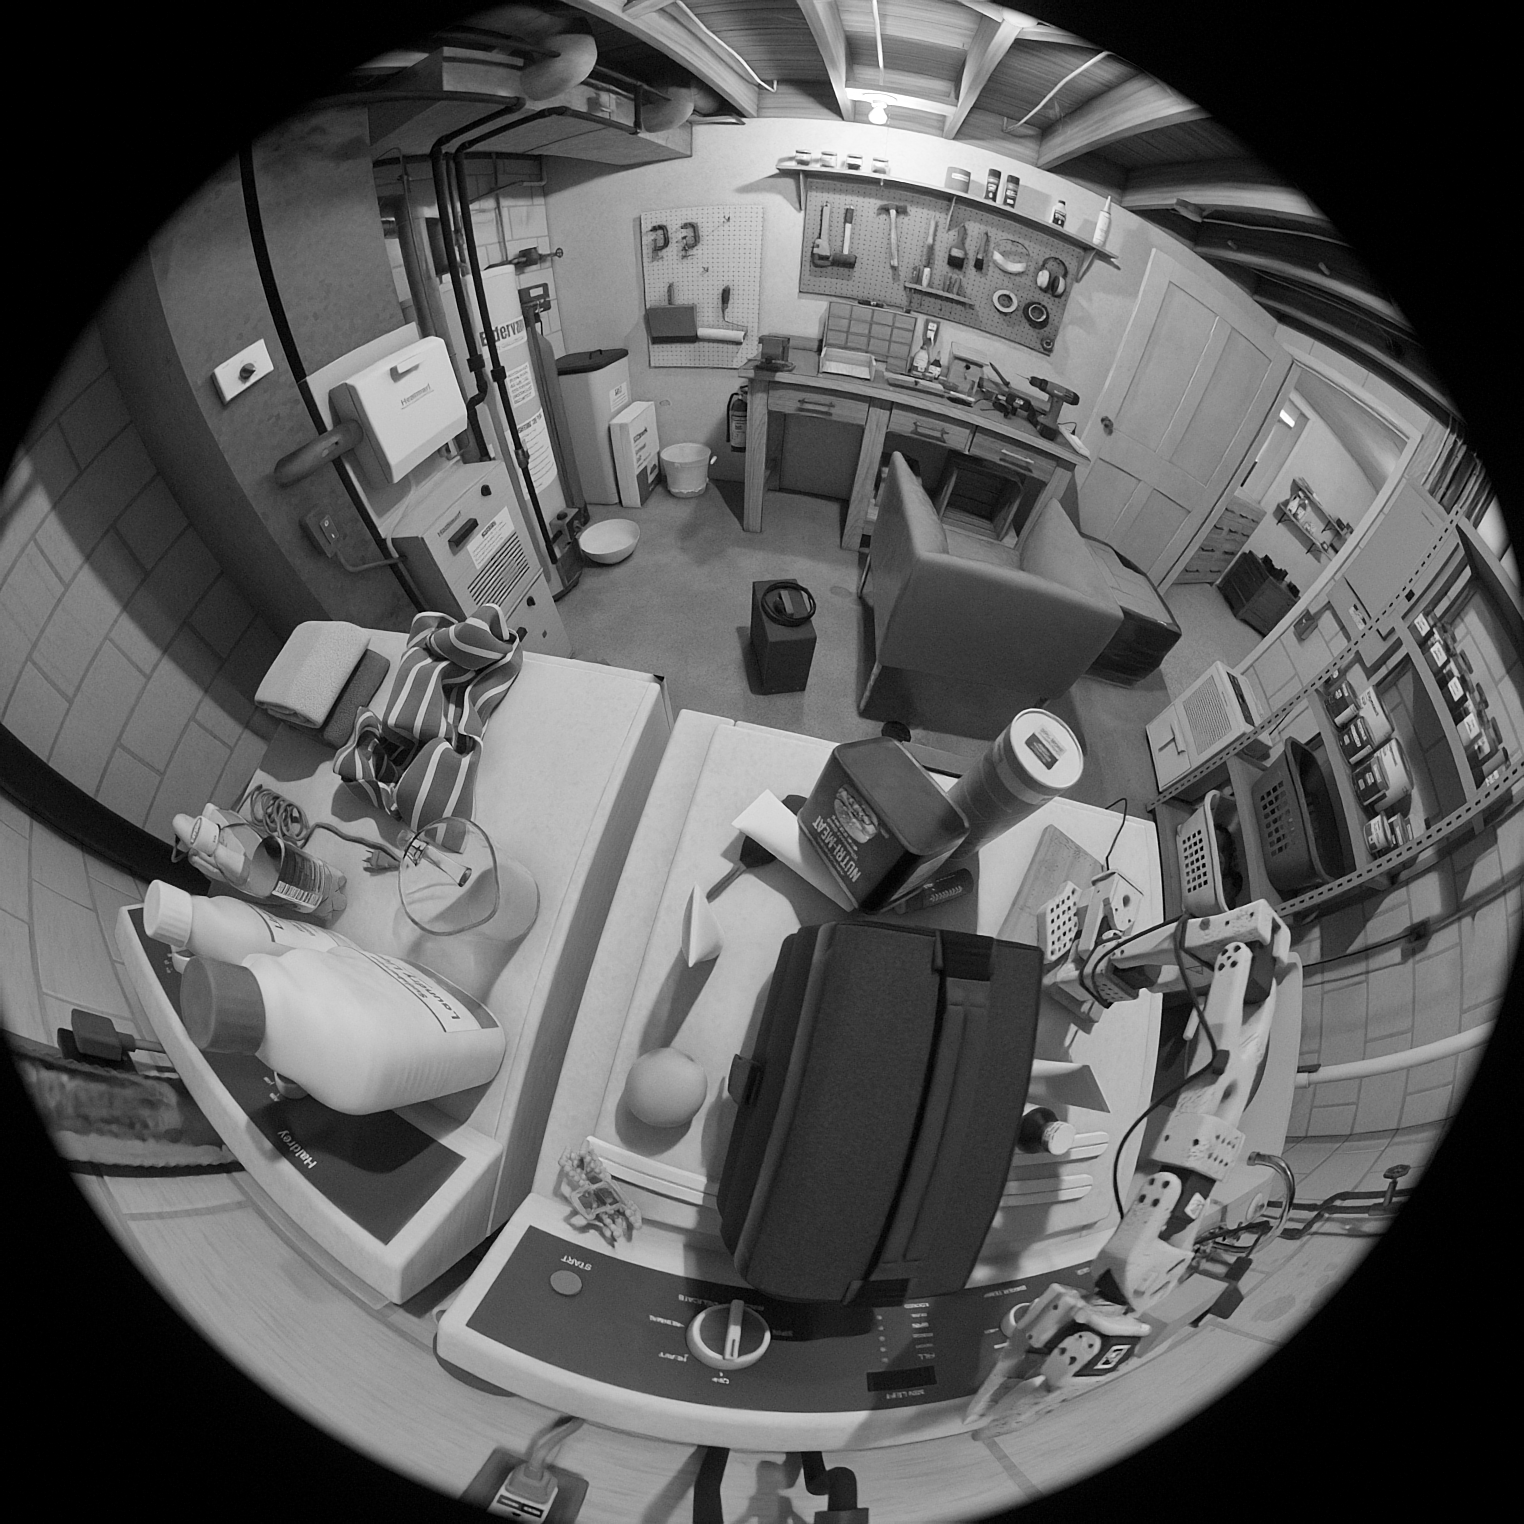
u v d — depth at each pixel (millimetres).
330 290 296
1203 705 1237
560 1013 411
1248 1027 117
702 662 1727
